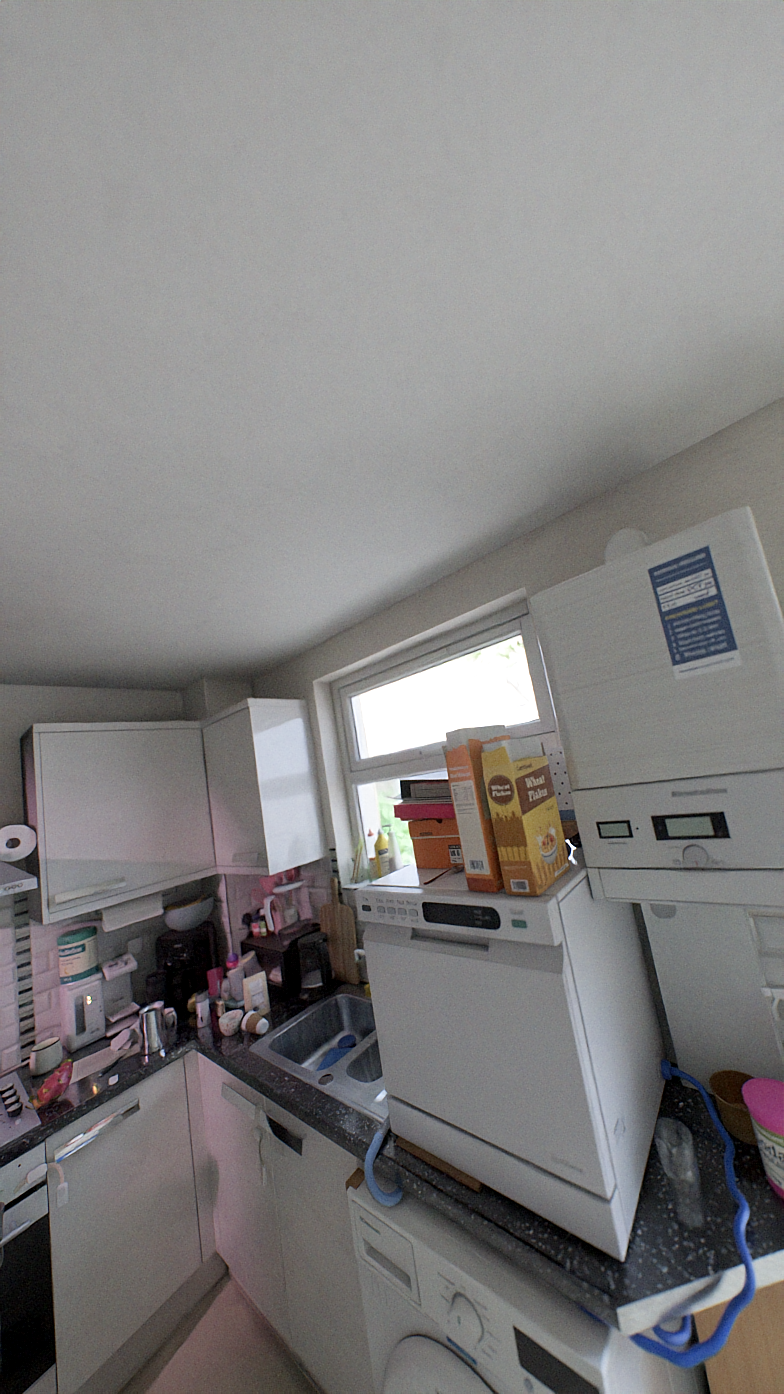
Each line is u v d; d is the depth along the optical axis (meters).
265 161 0.470
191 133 0.442
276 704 1.981
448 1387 0.758
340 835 2.021
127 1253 1.374
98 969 1.821
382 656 1.874
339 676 2.087
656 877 0.838
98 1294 1.306
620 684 0.876
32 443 0.756
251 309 0.610
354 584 1.509
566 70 0.444
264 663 2.212
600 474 1.130
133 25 0.376
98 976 1.784
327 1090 1.217
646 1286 0.667
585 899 0.895
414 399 0.804
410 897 0.975
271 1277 1.313
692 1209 0.761
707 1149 0.863
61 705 2.006
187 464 0.861
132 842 1.842
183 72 0.405
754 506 0.998
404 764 1.857
